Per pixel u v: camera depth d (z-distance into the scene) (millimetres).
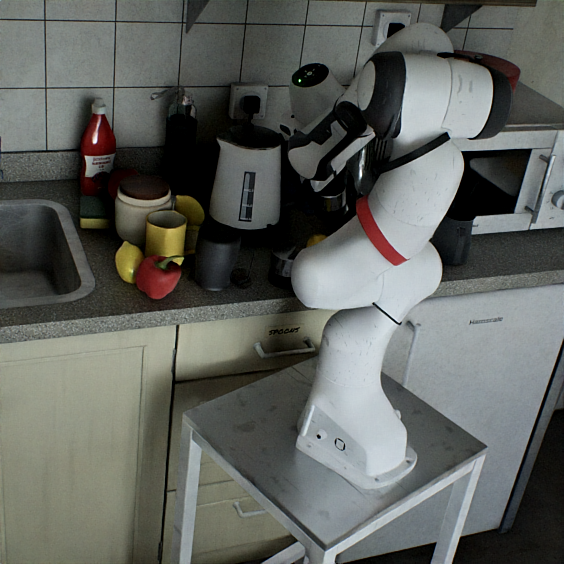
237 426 1583
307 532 1397
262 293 1737
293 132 1721
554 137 1978
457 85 1191
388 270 1393
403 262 1334
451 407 2111
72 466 1792
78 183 2062
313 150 1529
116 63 1983
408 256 1321
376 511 1442
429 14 2202
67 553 1914
